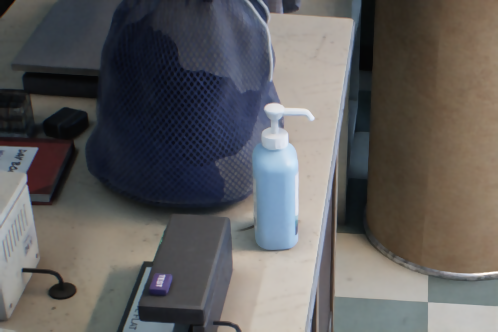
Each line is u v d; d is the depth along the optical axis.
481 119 2.684
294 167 1.373
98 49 1.756
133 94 1.411
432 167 2.789
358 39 3.406
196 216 1.334
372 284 2.922
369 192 3.054
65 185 1.526
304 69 1.881
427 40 2.603
